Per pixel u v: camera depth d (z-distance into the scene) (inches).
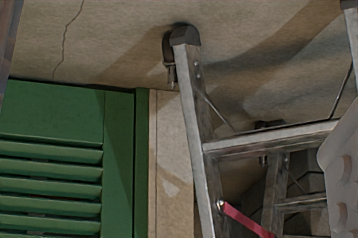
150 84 90.69
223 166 114.41
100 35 80.62
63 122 87.36
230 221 129.16
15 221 82.76
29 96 87.31
